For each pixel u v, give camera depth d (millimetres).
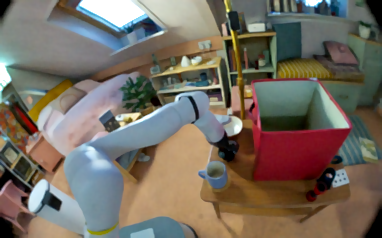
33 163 1592
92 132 1148
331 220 464
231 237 679
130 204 1046
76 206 844
